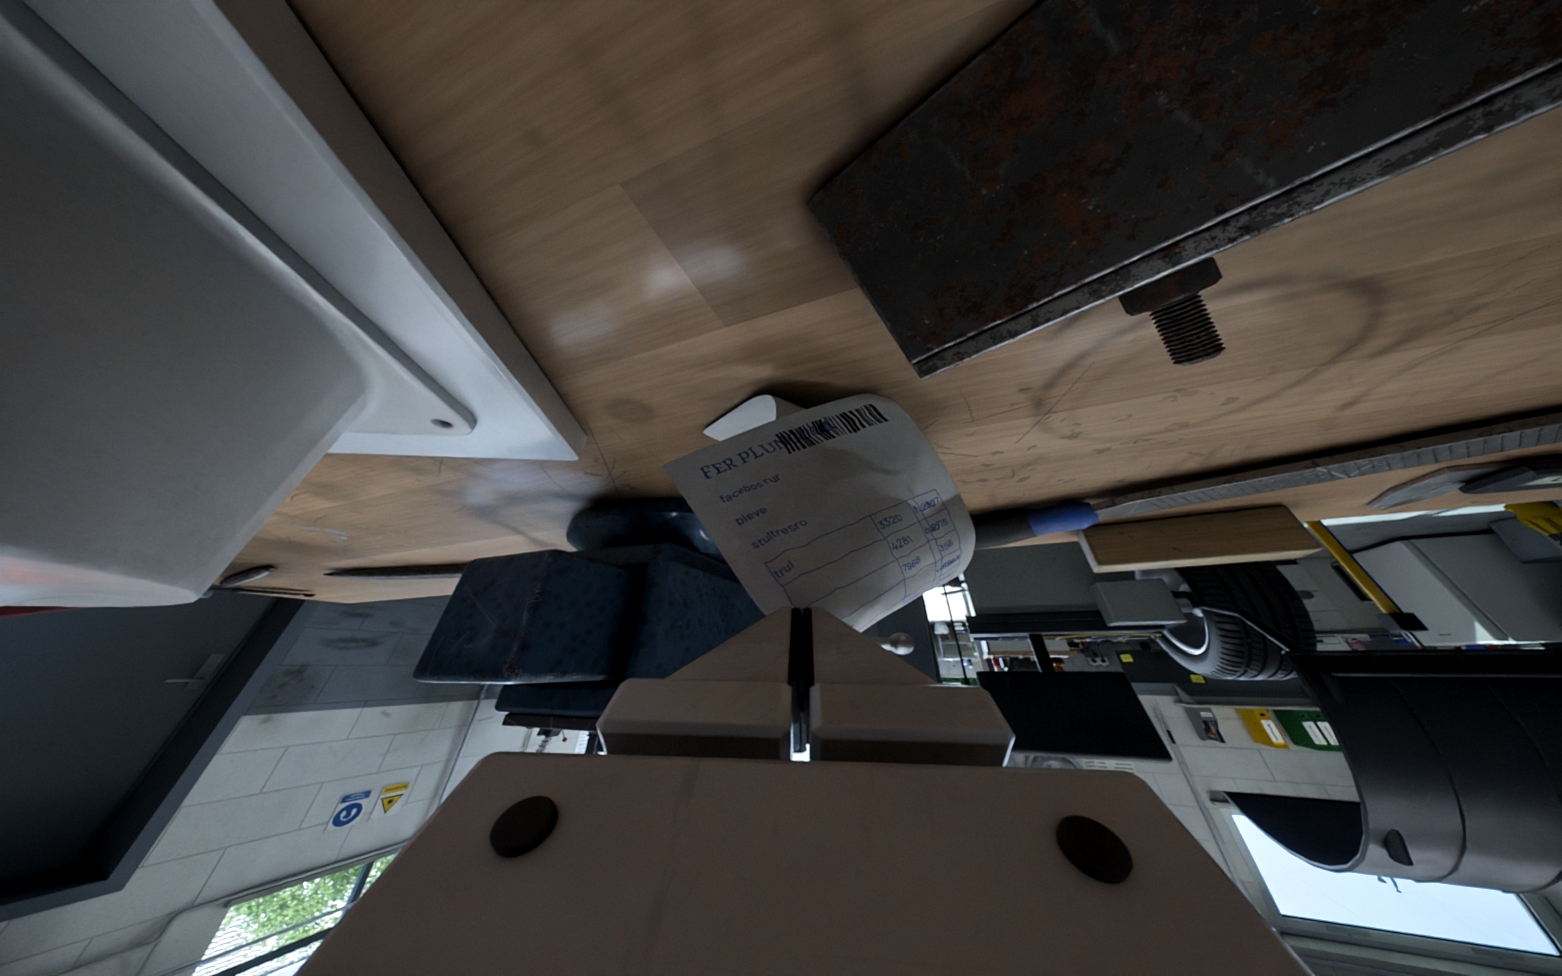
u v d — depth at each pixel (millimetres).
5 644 1768
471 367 108
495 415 129
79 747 1859
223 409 72
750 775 50
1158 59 54
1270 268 96
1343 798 2930
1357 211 84
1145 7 52
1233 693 3417
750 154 75
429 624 2897
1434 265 96
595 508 237
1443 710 754
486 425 134
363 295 87
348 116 66
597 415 153
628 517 225
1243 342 118
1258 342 118
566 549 328
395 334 97
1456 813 731
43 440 53
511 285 101
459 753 2846
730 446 123
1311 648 1110
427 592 520
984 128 64
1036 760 3512
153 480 64
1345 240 90
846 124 71
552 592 154
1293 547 224
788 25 60
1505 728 723
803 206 83
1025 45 58
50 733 1809
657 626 182
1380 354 123
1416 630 1332
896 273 79
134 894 1723
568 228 88
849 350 121
